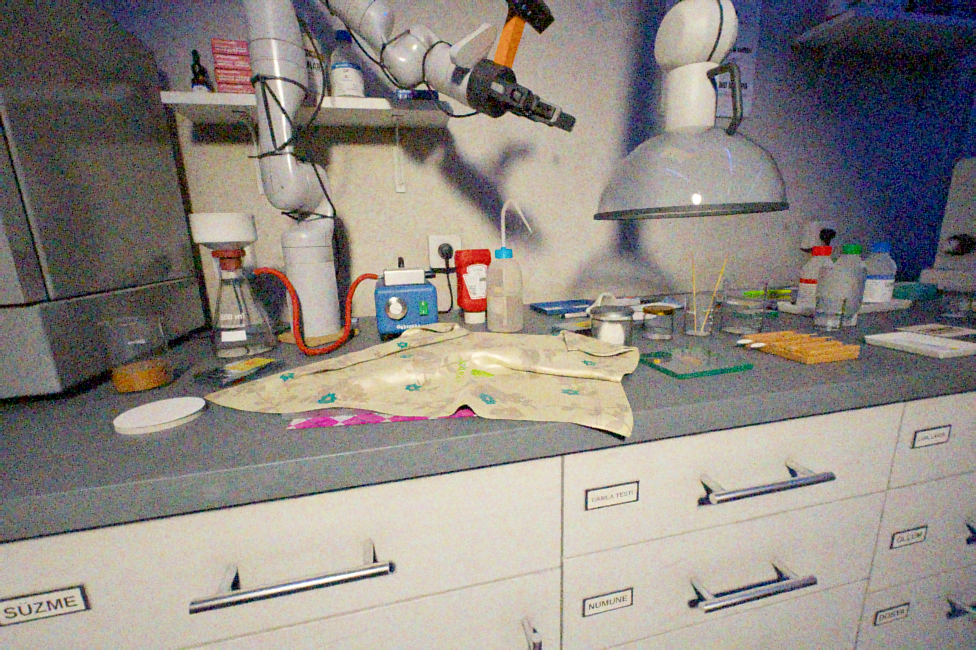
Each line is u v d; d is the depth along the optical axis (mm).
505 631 489
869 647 660
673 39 602
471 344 738
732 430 502
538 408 452
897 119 1335
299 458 372
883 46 1222
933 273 1107
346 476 383
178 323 828
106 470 364
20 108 499
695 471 502
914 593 656
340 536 416
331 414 455
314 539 411
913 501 608
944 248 1084
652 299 1139
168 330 789
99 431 444
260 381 583
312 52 842
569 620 507
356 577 381
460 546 450
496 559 464
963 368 541
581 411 442
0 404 537
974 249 1065
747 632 586
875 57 1269
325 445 394
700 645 570
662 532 511
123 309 660
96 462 379
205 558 390
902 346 613
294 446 395
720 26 575
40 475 360
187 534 382
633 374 560
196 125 921
